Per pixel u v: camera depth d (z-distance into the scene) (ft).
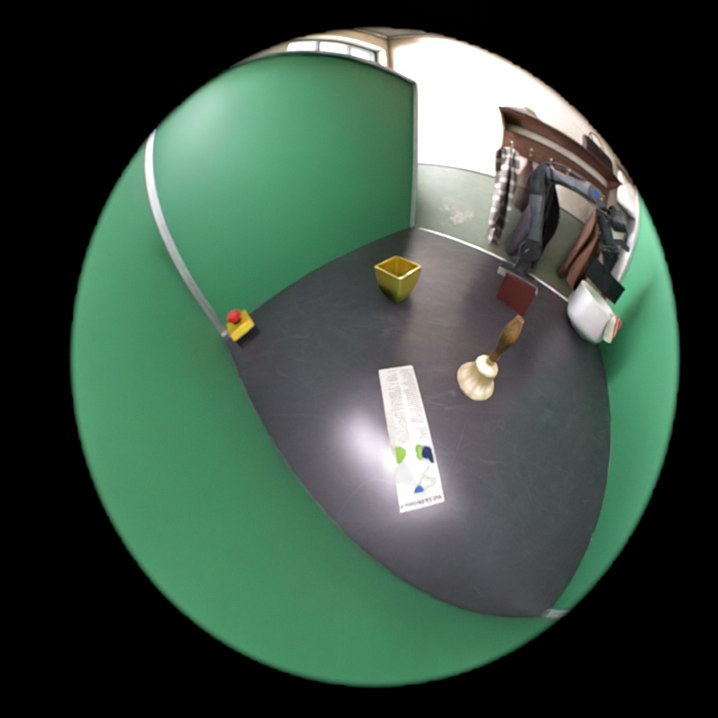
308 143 0.934
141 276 0.229
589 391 0.843
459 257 2.075
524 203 2.481
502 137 1.561
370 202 1.945
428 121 2.238
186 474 0.184
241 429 0.607
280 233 1.372
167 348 0.343
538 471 0.645
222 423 0.486
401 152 1.675
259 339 1.322
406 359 1.146
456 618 0.194
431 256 2.057
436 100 1.552
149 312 0.272
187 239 0.704
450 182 3.388
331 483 0.741
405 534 0.590
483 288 1.634
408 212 2.618
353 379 1.076
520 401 0.913
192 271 0.875
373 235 2.355
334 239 1.907
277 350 1.240
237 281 1.283
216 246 0.955
